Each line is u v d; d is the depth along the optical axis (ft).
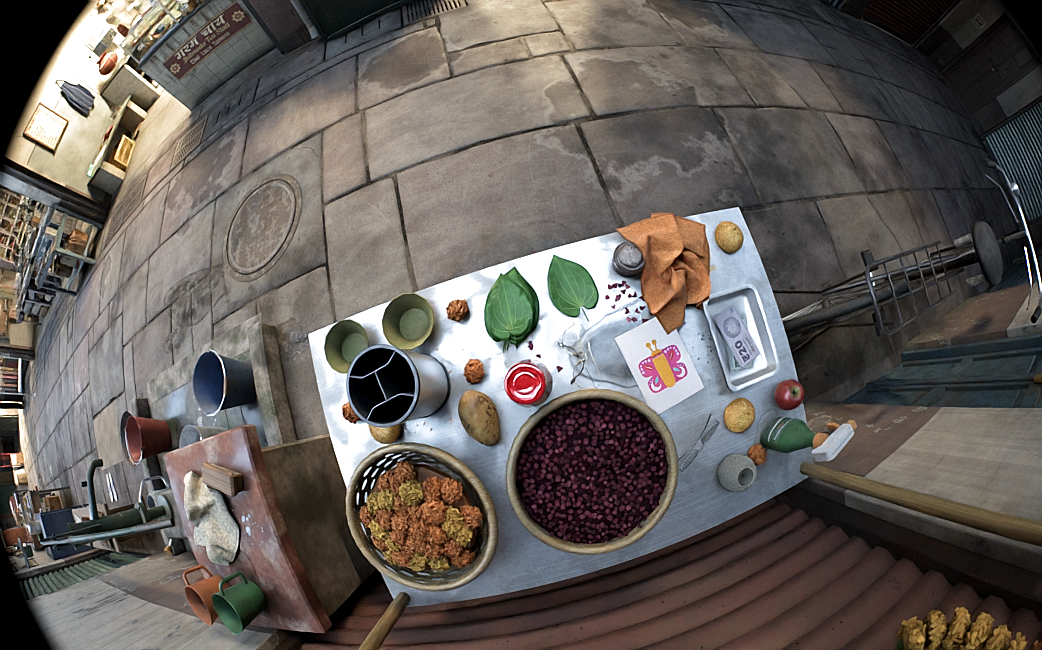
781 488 2.216
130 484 4.152
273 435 3.927
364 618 2.430
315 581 2.203
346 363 2.240
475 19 5.005
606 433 1.976
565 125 4.766
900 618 0.777
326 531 2.670
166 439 4.100
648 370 2.277
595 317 2.308
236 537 1.909
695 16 5.097
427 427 2.245
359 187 4.677
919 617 0.704
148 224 4.687
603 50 4.915
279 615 1.873
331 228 4.606
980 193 5.031
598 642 1.734
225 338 4.448
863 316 4.549
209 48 3.628
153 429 3.785
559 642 1.878
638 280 2.330
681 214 4.645
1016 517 0.395
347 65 4.925
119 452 4.188
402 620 2.393
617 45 4.942
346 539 2.916
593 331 2.301
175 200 4.720
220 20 3.114
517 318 2.278
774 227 4.650
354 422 2.193
